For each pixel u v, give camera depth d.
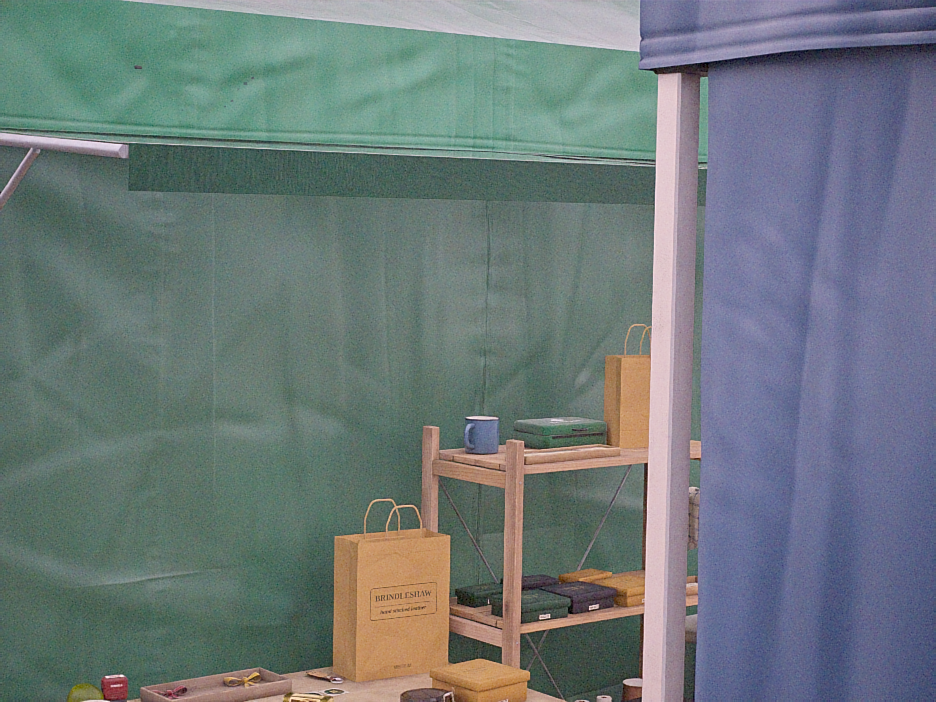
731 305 1.949
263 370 4.158
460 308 4.494
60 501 3.858
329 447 4.278
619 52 4.756
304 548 4.261
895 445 1.784
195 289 4.040
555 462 4.128
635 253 4.858
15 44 3.724
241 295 4.103
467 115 4.441
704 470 1.988
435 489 4.269
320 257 4.237
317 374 4.246
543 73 4.598
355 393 4.324
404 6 4.750
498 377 4.588
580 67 4.678
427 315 4.432
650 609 2.060
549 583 4.416
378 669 4.048
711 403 1.977
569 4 5.277
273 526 4.197
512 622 4.040
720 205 1.957
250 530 4.159
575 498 4.768
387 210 4.349
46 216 3.811
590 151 4.716
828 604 1.860
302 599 4.267
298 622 4.256
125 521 3.961
